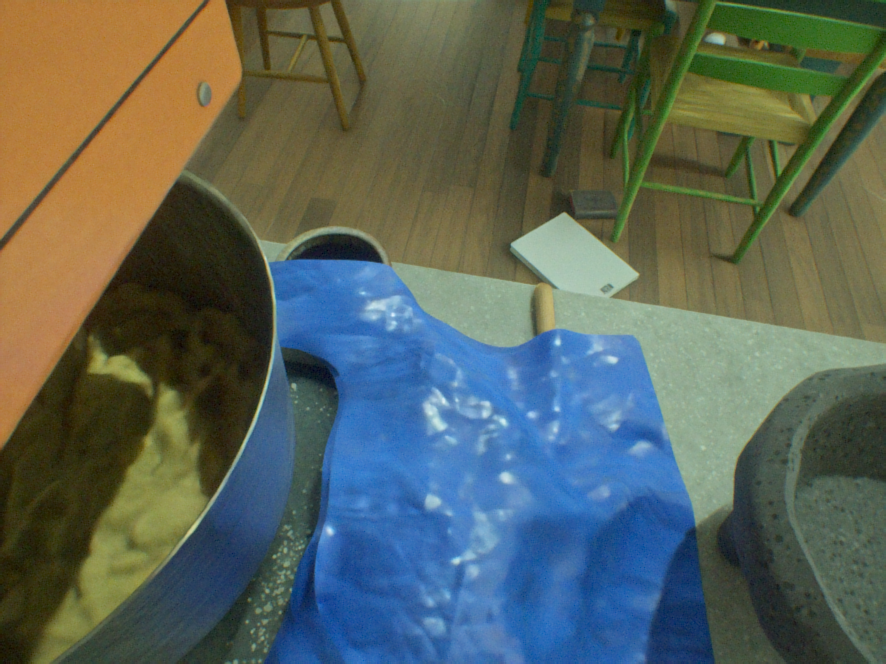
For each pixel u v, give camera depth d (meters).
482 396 0.342
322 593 0.280
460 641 0.259
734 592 0.355
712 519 0.380
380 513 0.294
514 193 1.866
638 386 0.430
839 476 0.343
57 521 0.239
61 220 0.126
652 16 1.682
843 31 1.160
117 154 0.141
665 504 0.371
